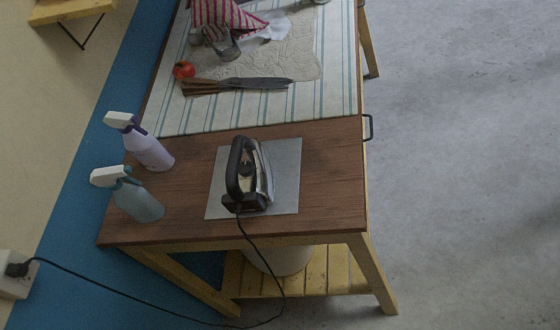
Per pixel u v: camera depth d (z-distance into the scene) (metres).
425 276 1.801
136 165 1.370
